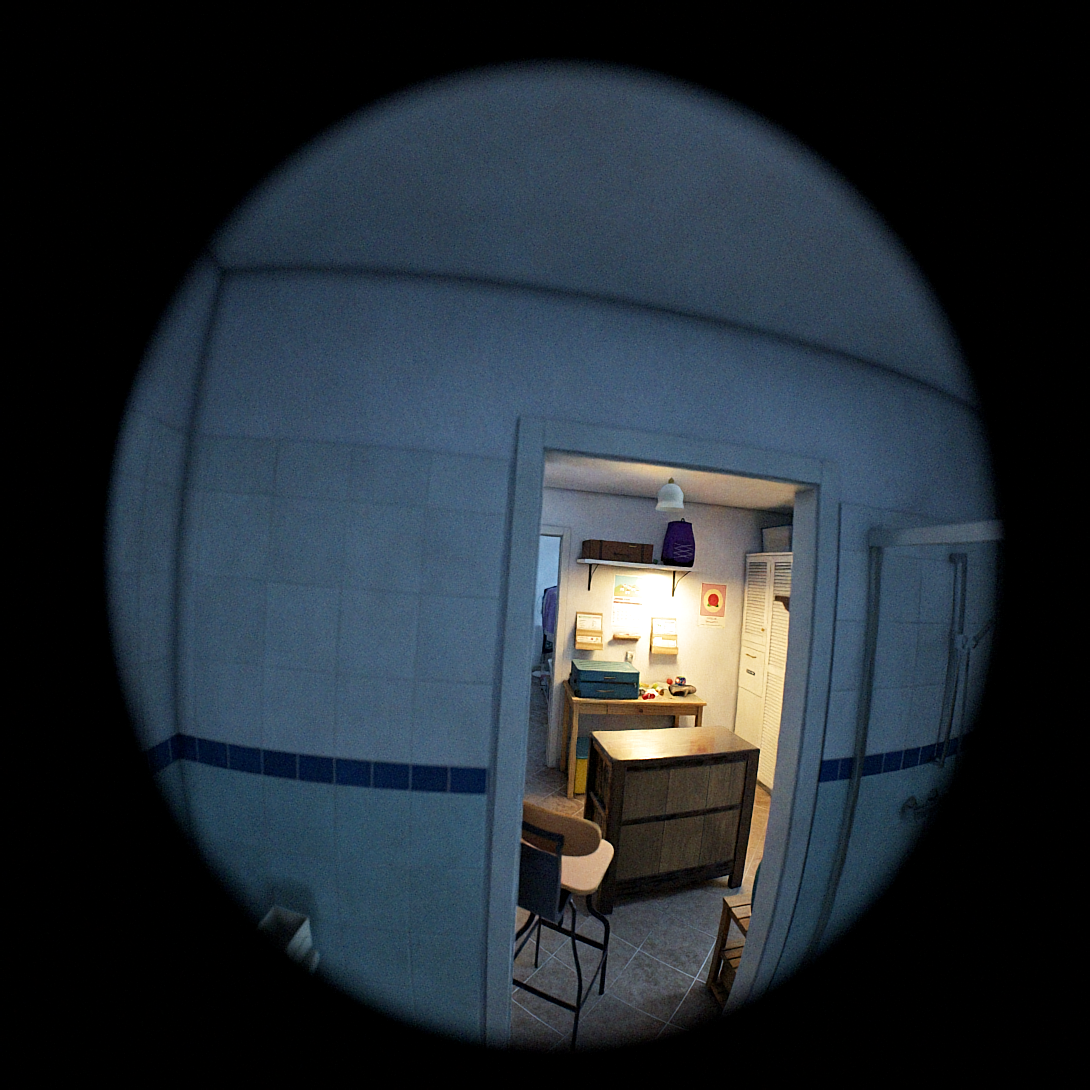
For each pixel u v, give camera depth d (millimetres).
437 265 970
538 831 1244
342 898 947
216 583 925
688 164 639
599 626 3782
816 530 1141
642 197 729
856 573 1149
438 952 975
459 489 1006
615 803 2037
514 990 1527
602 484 3459
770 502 3589
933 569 1195
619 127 584
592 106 548
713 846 2196
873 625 1131
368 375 989
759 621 3727
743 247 820
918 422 1207
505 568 1025
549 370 1048
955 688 1135
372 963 950
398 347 1000
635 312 1081
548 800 3161
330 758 954
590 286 1022
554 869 1192
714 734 2462
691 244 837
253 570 938
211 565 924
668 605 3895
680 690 3463
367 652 972
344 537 969
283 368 961
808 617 1142
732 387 1114
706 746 2274
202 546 921
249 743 927
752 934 1175
